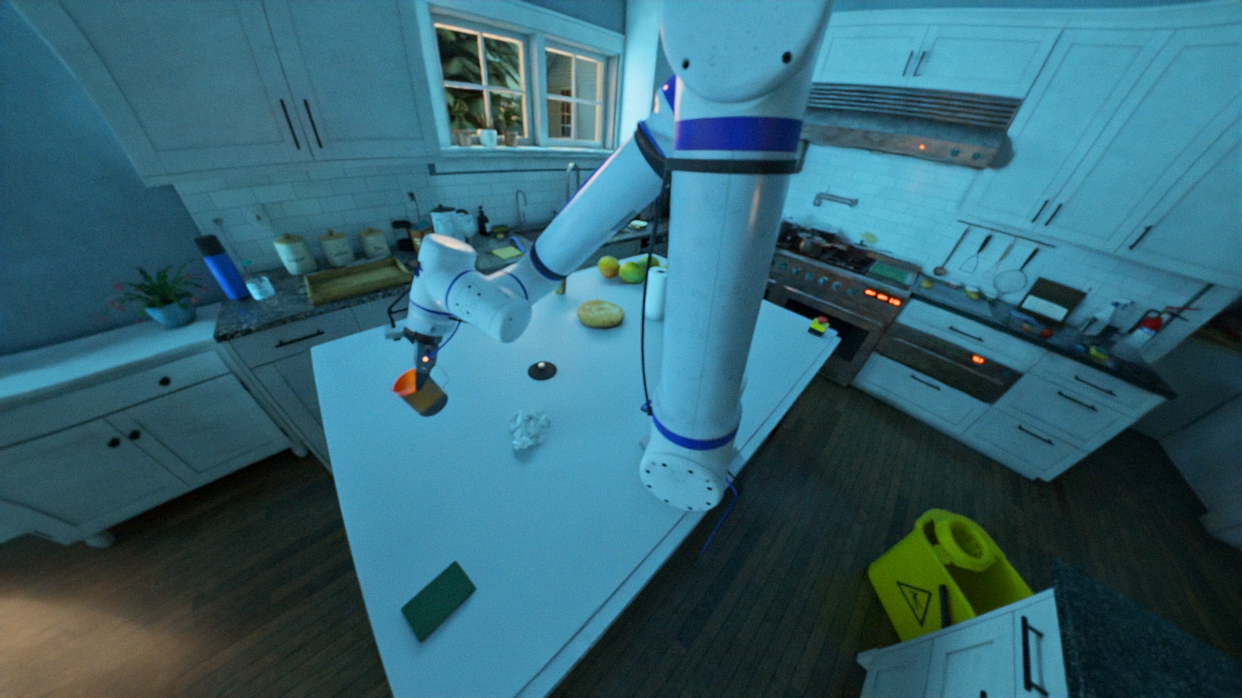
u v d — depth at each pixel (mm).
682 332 397
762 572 1331
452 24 1450
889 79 1763
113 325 1022
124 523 1119
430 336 636
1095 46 1177
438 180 1694
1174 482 1870
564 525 658
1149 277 1453
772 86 228
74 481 889
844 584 1306
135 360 907
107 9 622
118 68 671
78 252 883
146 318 1092
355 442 760
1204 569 1370
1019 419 1717
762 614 1200
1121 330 1599
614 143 2395
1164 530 1556
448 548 595
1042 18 1249
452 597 525
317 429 1330
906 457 1926
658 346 1246
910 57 1632
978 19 1404
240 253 1240
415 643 470
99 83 657
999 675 577
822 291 2253
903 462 1891
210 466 1213
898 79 1734
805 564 1368
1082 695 402
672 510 708
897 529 1528
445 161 1667
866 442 2007
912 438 2068
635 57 2029
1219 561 1409
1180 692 402
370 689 898
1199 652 445
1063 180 1418
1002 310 1812
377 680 920
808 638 1140
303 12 882
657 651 1082
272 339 1070
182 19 710
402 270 1415
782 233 2397
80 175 822
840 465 1839
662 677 1022
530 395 962
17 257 796
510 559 593
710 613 1193
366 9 988
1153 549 1458
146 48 689
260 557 1140
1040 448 1687
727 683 1019
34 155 748
